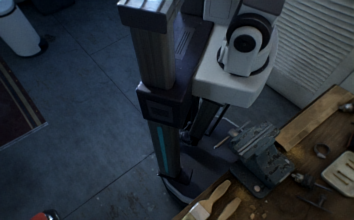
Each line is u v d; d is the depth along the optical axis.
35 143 1.886
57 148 1.856
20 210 1.638
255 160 0.699
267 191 0.734
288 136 0.823
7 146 1.882
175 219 0.716
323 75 1.629
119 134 1.895
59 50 2.408
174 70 0.689
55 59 2.346
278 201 0.732
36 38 2.323
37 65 2.312
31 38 2.270
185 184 1.412
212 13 0.836
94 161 1.787
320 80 1.677
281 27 1.686
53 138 1.902
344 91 0.907
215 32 0.848
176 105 0.709
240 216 0.714
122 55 2.346
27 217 1.613
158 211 1.587
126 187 1.677
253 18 0.593
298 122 0.849
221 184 0.749
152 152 1.804
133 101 2.057
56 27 2.584
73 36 2.507
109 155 1.806
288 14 1.580
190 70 0.750
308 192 0.743
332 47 1.493
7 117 2.015
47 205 1.643
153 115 0.808
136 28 0.554
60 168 1.771
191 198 1.375
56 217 1.175
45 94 2.130
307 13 1.506
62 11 2.717
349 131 0.842
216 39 0.830
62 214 1.608
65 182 1.716
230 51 0.667
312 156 0.801
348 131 0.843
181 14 0.890
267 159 0.714
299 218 0.708
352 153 0.783
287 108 1.956
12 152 1.856
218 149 1.523
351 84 1.505
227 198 0.741
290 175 0.771
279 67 1.878
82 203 1.637
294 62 1.740
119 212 1.595
